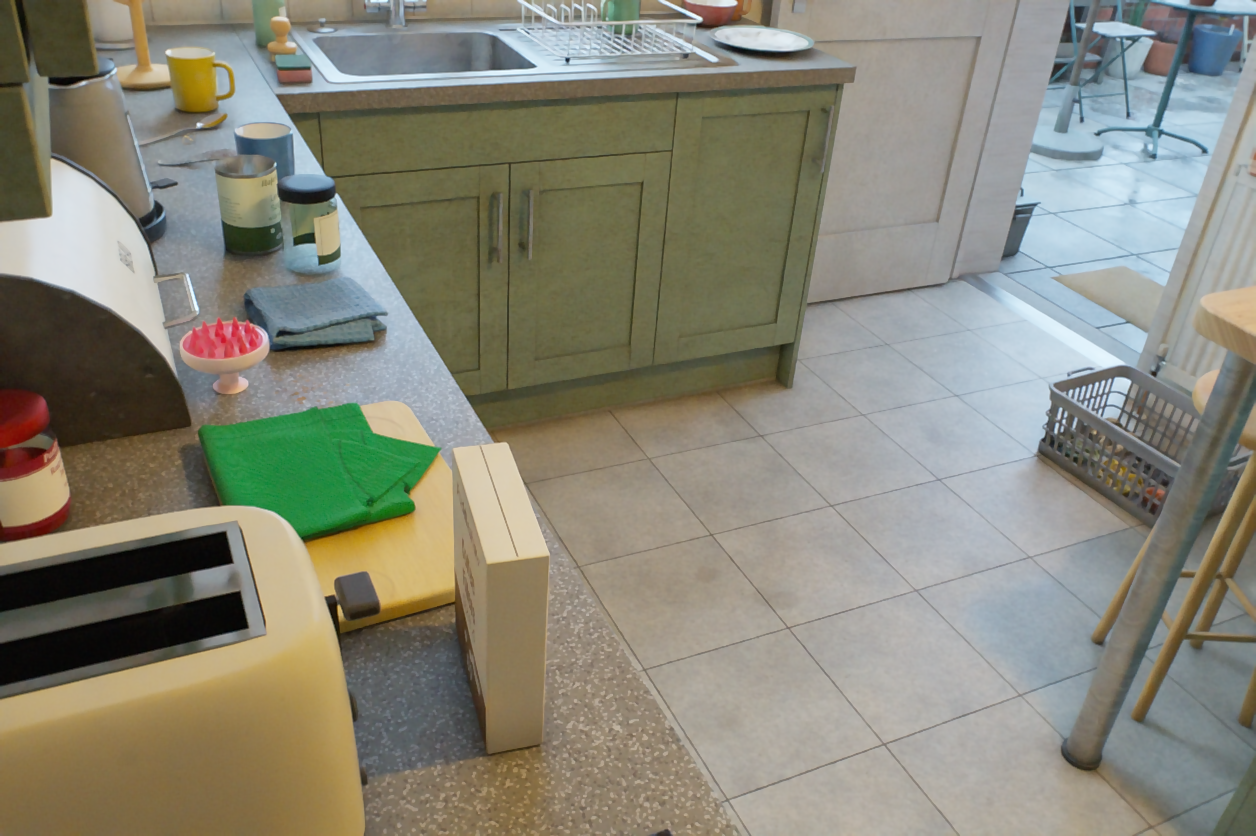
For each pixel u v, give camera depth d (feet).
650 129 8.040
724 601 7.436
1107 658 6.023
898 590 7.671
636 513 8.227
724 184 8.607
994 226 12.464
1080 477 9.053
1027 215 12.938
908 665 7.028
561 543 7.850
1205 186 9.194
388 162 7.308
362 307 4.098
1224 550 6.132
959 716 6.675
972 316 11.713
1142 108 20.213
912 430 9.569
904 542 8.158
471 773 2.374
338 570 2.827
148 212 4.647
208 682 1.727
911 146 11.194
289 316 4.013
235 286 4.339
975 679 6.962
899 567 7.895
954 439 9.490
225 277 4.403
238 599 1.915
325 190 4.320
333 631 1.934
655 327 9.010
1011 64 11.342
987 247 12.591
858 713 6.637
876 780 6.202
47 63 1.097
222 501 2.996
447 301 8.073
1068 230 14.245
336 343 3.996
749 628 7.222
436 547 2.937
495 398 8.918
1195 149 18.070
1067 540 8.329
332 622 1.975
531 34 8.589
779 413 9.654
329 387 3.725
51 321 3.100
